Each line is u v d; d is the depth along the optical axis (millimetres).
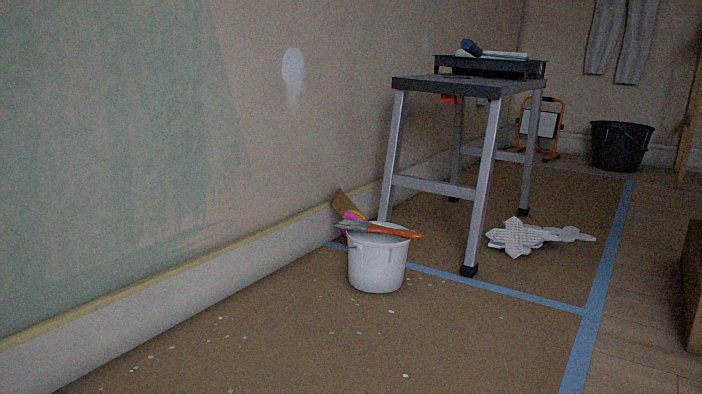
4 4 733
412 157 2124
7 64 751
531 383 989
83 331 920
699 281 1144
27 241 823
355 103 1640
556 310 1274
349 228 1333
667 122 2971
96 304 933
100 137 900
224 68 1123
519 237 1615
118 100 916
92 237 922
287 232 1413
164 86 996
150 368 968
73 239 891
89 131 880
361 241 1266
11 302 819
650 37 2878
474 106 2722
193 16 1025
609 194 2358
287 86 1325
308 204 1512
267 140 1295
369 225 1331
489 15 2657
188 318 1145
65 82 829
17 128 779
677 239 1827
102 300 945
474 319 1209
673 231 1909
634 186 2534
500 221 1904
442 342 1108
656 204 2246
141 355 1005
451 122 2457
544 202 2175
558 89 3212
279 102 1309
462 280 1406
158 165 1018
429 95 2159
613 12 2914
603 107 3113
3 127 762
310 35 1369
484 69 1609
